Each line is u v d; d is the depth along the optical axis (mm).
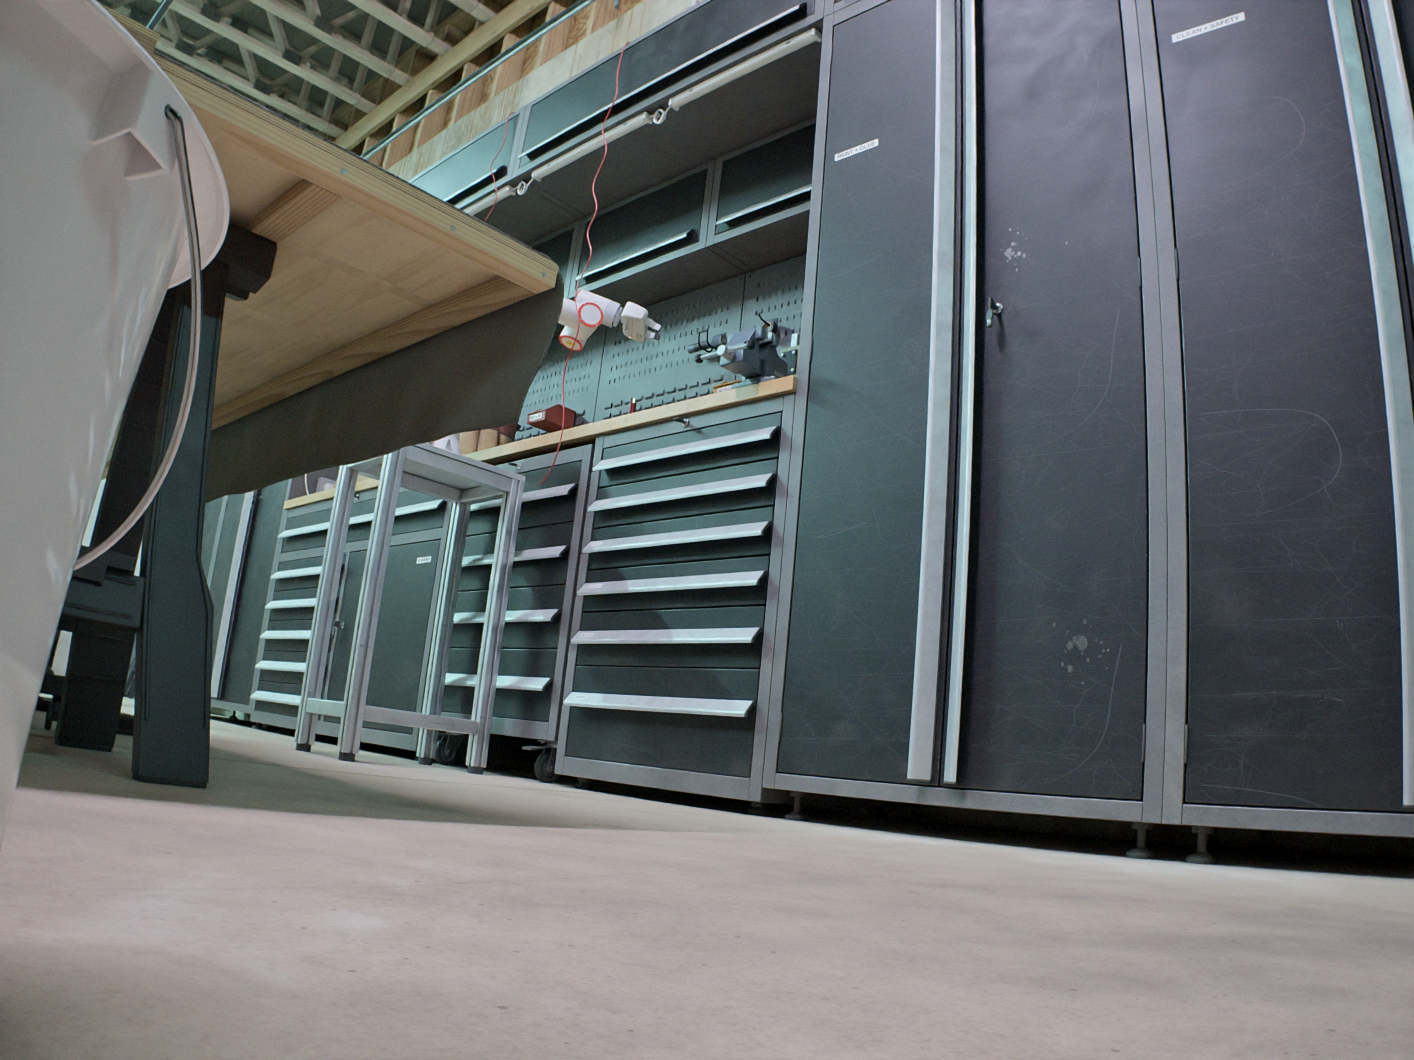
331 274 1491
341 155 1166
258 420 2184
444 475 2709
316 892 545
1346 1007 439
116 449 1289
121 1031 260
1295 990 481
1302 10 1540
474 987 387
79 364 237
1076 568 1631
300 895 528
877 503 1945
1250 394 1487
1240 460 1477
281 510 3988
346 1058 277
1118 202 1723
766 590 2089
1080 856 1476
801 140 2826
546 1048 318
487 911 569
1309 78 1511
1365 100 1427
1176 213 1639
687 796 2643
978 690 1702
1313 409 1412
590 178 3260
